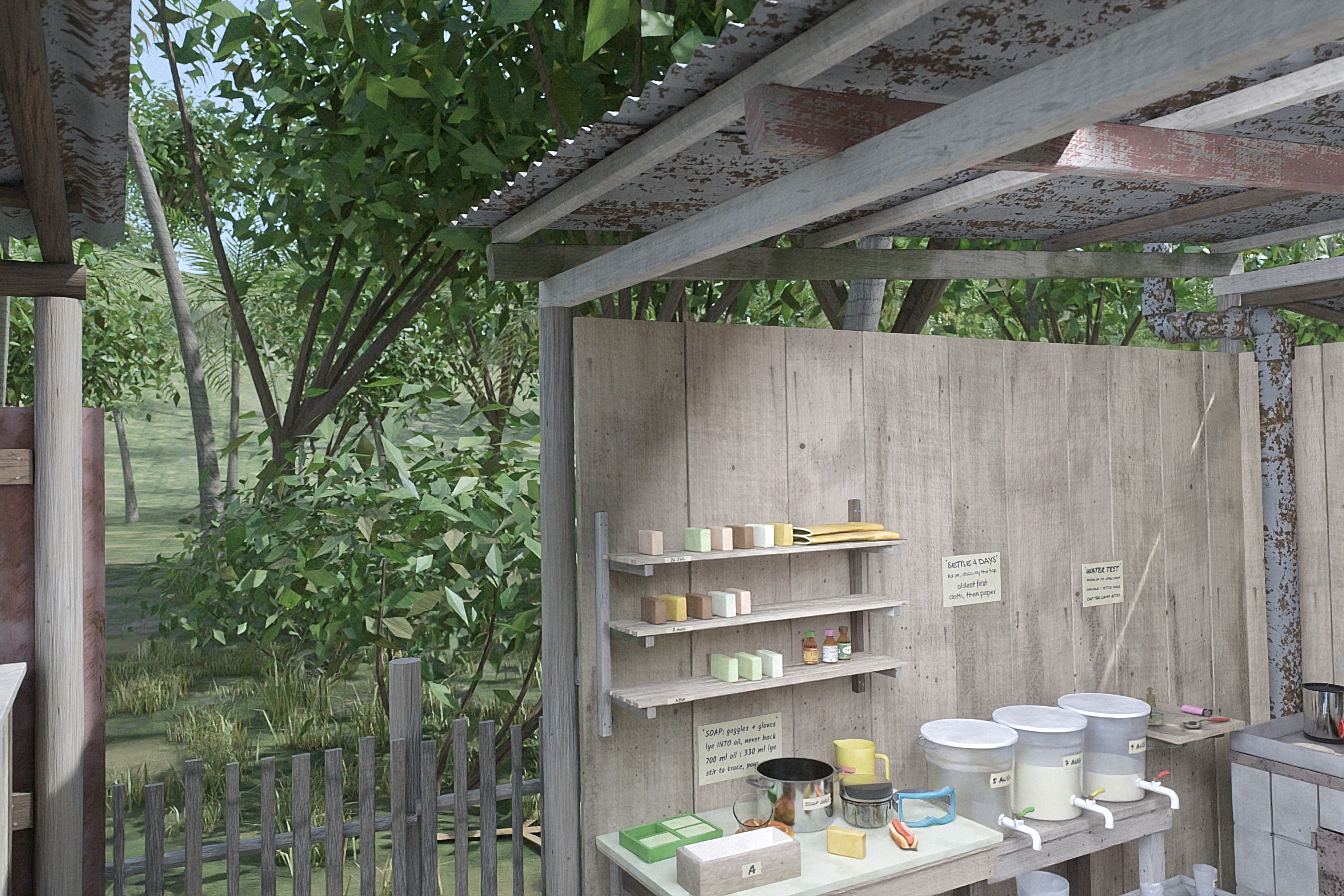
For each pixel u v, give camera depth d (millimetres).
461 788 2618
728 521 2729
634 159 1842
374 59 11704
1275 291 3995
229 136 13869
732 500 2738
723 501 2723
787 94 1468
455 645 5511
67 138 1728
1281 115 2125
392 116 11932
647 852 2333
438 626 4935
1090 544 3458
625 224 2686
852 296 7008
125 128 1704
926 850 2380
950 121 1327
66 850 2051
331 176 13086
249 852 2384
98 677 2157
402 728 2591
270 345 28892
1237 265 4021
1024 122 1220
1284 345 3605
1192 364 3770
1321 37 956
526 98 11985
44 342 2061
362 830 2492
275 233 13445
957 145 1317
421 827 2577
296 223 14565
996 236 3398
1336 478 3602
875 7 1259
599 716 2509
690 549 2519
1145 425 3623
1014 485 3282
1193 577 3734
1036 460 3337
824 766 2646
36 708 2057
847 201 1536
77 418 2094
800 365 2866
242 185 14531
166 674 8035
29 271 2052
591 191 2035
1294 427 3727
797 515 2846
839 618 2909
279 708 7026
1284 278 3812
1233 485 3873
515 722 6552
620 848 2425
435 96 11527
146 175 17151
